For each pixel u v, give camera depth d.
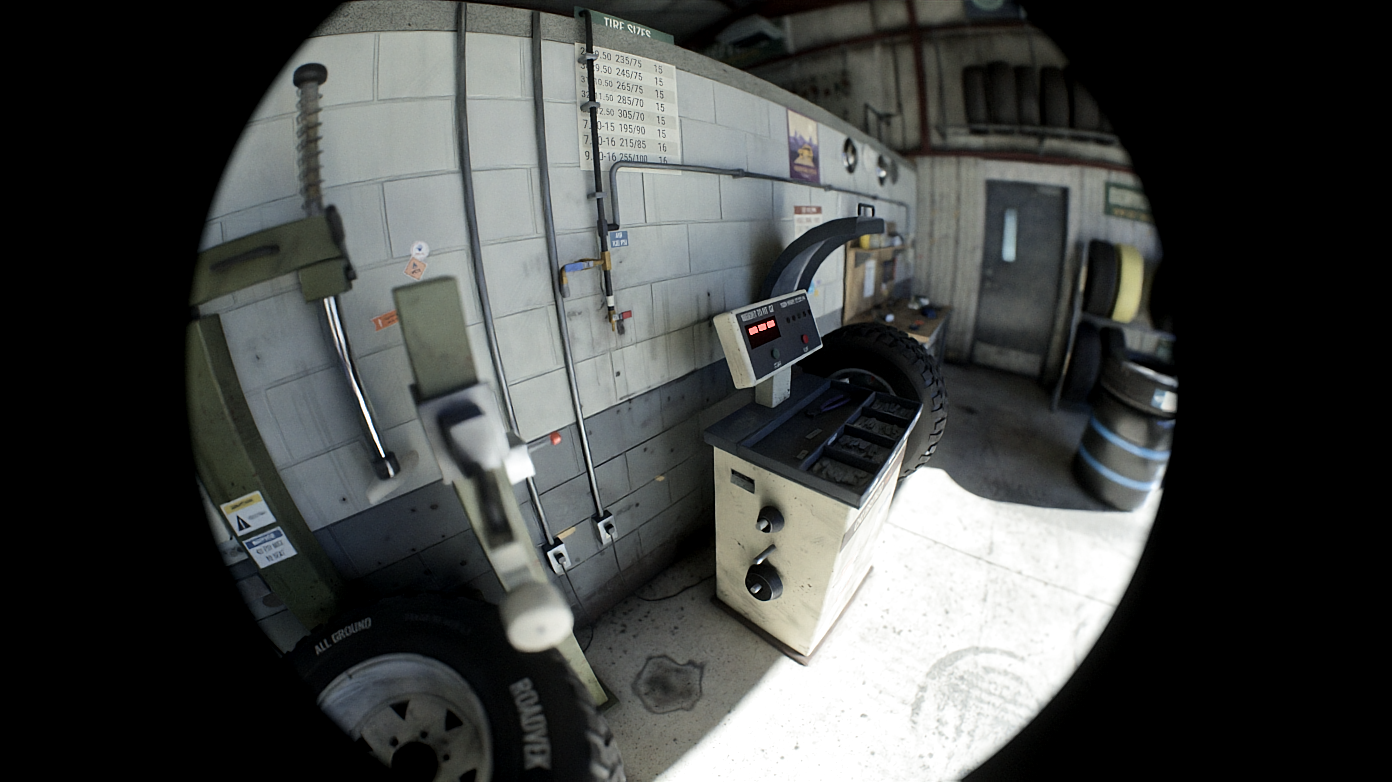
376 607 0.575
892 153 2.849
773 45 4.110
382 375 0.775
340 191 0.606
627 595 1.605
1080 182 2.247
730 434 1.187
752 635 1.378
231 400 0.431
